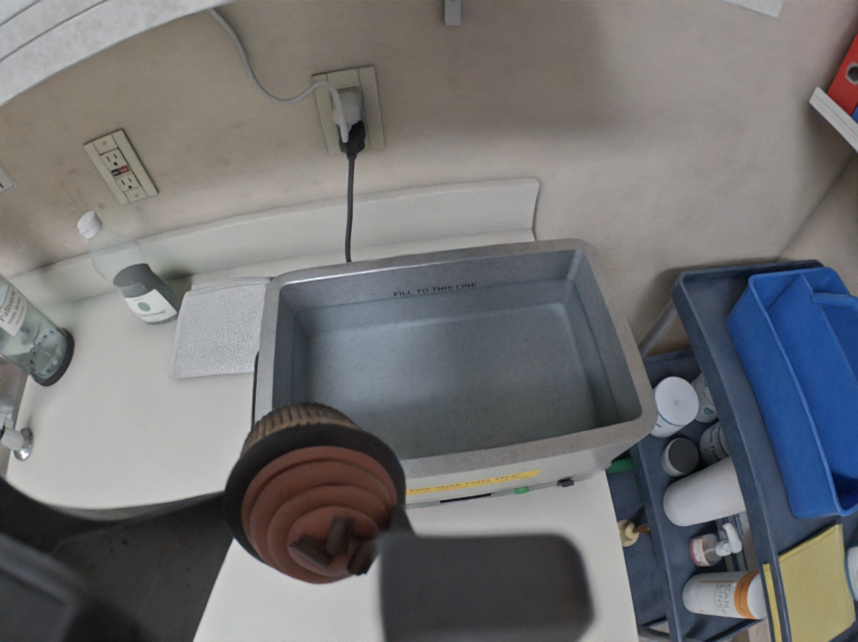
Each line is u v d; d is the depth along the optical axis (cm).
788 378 45.5
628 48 39.7
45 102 31.7
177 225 54.3
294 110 43.2
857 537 39.2
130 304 51.5
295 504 11.1
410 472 27.0
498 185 55.8
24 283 52.9
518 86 44.2
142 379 51.7
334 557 11.2
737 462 49.2
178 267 59.0
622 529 102.8
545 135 50.7
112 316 57.8
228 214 54.7
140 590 7.4
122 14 9.2
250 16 32.4
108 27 9.3
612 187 59.7
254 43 35.1
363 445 13.5
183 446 46.7
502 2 35.0
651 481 80.7
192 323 54.4
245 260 60.6
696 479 67.3
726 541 62.1
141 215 51.0
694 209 65.2
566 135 50.9
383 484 13.6
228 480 11.9
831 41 33.7
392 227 59.6
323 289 37.1
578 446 27.4
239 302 55.9
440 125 48.1
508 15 36.3
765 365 50.8
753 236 73.4
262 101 41.3
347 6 33.7
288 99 38.4
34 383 51.2
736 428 49.8
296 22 34.1
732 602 50.0
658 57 40.5
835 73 38.1
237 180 50.1
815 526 41.9
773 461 48.5
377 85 42.3
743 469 47.8
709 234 71.7
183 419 48.6
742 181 59.4
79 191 44.1
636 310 94.1
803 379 53.0
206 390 50.8
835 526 39.7
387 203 55.5
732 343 59.4
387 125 47.2
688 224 68.7
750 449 50.0
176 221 53.6
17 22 7.5
